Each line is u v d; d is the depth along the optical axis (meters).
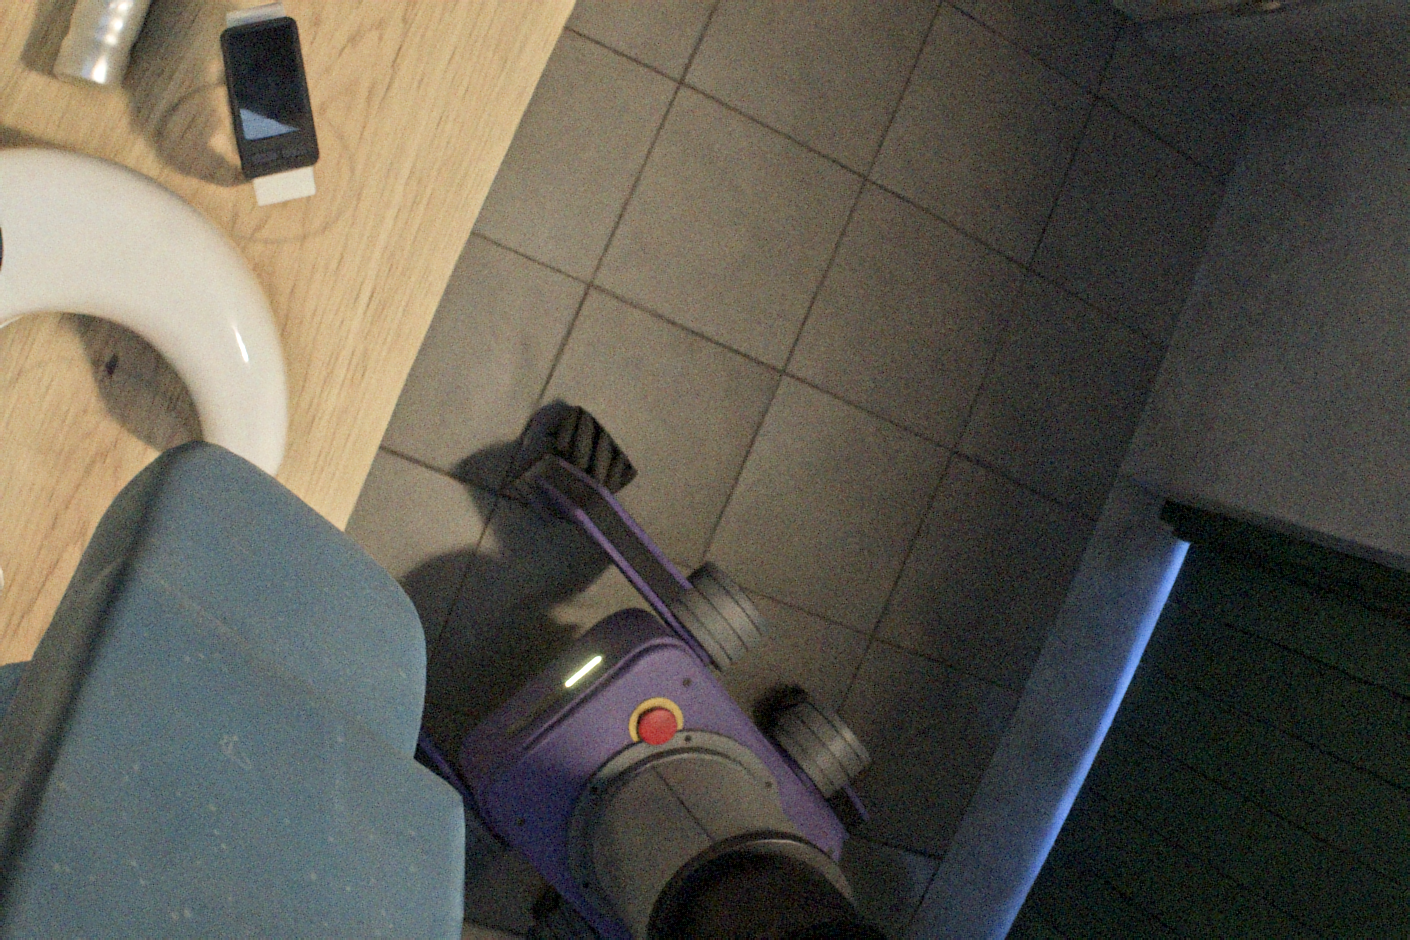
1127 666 1.777
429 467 1.441
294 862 0.071
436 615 1.470
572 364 1.469
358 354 0.538
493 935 1.557
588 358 1.473
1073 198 1.627
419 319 0.543
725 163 1.482
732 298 1.512
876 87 1.522
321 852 0.073
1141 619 1.770
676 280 1.489
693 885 0.946
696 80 1.456
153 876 0.061
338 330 0.534
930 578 1.654
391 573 1.446
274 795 0.073
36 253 0.411
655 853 1.000
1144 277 1.680
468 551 1.469
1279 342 1.513
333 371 0.536
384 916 0.073
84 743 0.064
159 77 0.493
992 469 1.656
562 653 1.236
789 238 1.521
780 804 1.176
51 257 0.414
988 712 1.717
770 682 1.610
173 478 0.095
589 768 1.121
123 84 0.489
